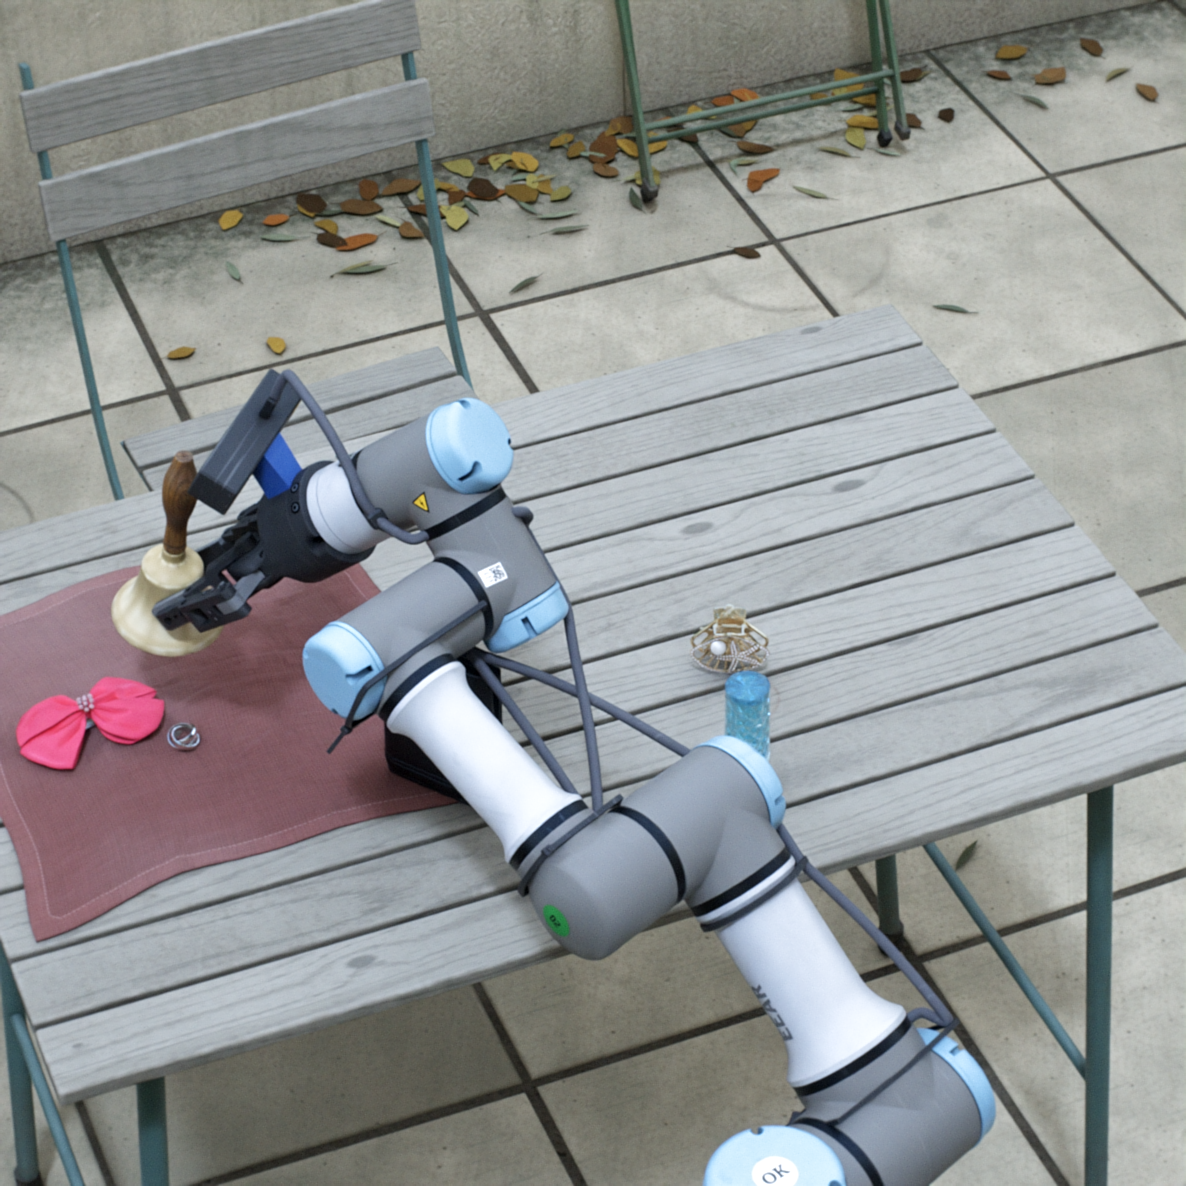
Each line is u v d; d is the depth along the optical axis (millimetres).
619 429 2568
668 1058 2994
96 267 4061
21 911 2155
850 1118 1988
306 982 2099
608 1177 2881
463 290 4006
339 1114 2945
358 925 2140
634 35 4242
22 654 2363
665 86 4313
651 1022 3029
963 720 2287
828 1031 2006
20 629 2386
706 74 4327
